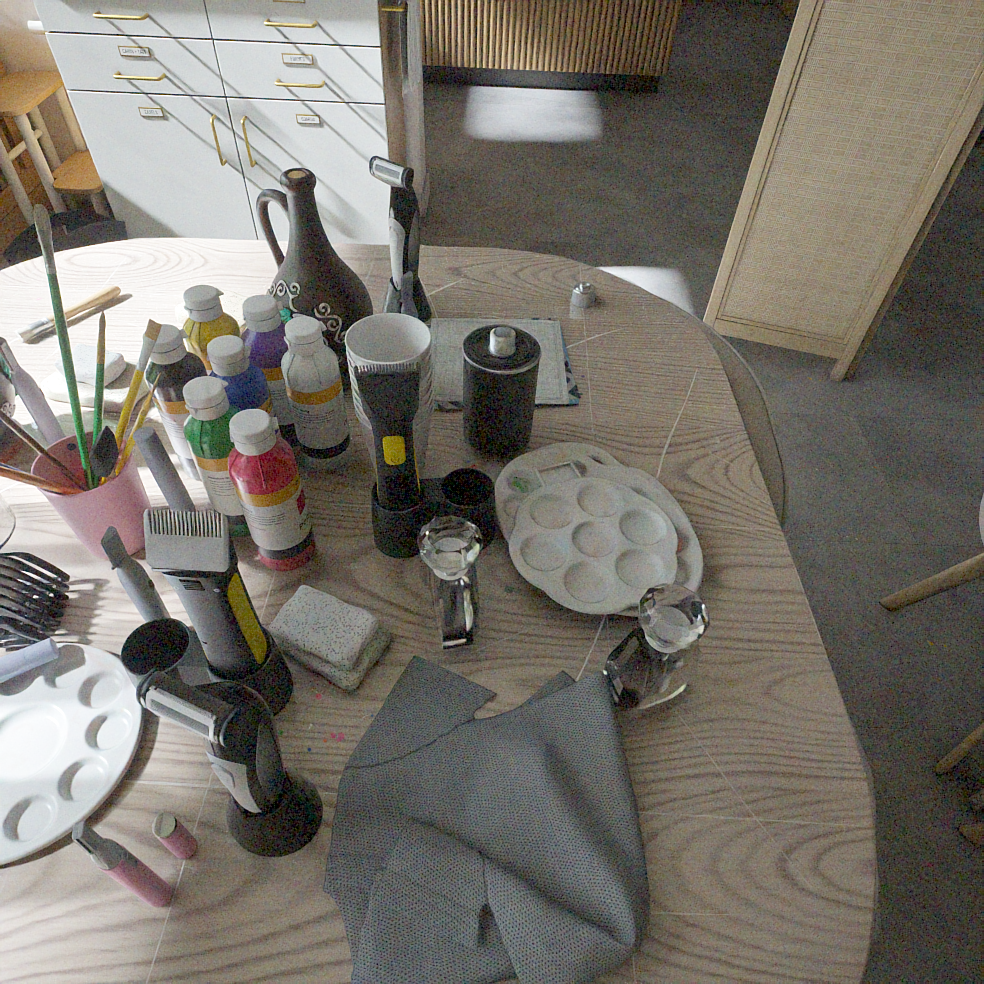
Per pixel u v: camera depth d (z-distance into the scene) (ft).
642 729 1.812
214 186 7.221
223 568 1.373
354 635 1.853
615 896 1.479
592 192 9.482
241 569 2.110
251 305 2.118
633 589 1.999
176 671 1.669
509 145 10.460
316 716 1.806
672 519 2.224
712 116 11.546
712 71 13.113
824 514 5.655
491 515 2.108
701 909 1.538
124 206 7.402
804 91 5.280
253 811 1.497
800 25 4.988
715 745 1.789
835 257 6.054
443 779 1.686
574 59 11.760
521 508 2.192
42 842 1.557
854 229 5.848
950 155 5.252
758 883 1.576
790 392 6.703
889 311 7.727
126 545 2.090
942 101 5.060
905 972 3.556
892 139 5.318
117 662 1.857
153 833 1.605
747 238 6.175
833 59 5.087
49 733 1.745
